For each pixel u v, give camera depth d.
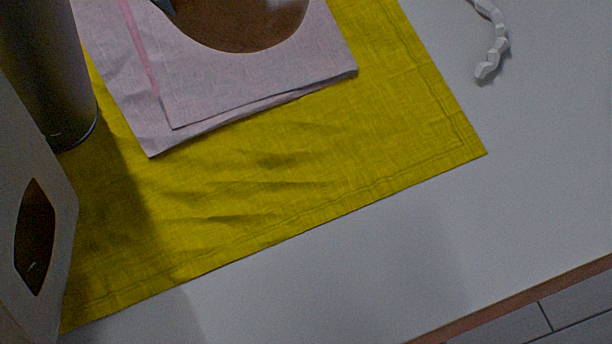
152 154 0.950
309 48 0.986
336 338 0.897
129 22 1.000
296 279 0.915
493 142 0.959
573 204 0.937
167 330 0.900
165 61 0.984
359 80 0.981
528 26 1.000
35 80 0.875
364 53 0.991
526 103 0.972
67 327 0.900
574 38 0.995
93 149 0.958
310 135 0.962
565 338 1.681
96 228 0.932
